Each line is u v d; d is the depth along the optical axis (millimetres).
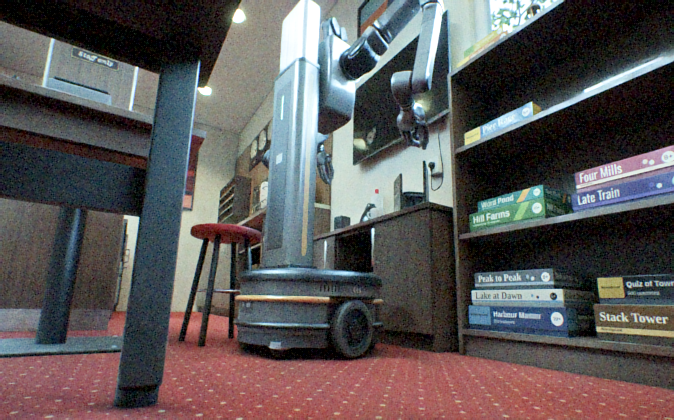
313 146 1371
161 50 805
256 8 3523
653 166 927
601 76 1307
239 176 5012
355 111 2707
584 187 1069
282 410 595
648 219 1030
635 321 926
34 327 1832
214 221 5724
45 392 668
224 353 1218
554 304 1106
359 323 1195
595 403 694
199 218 5598
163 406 600
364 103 2609
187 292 5335
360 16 2953
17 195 559
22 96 1057
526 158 1511
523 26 1277
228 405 615
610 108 1121
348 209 2766
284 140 1383
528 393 760
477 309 1320
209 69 789
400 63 2292
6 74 4515
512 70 1507
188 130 697
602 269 1229
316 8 1506
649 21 1201
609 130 1258
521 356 1155
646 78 972
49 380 764
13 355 1042
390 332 1633
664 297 897
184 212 5485
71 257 1310
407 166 2225
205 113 5532
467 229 1458
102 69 2218
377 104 2461
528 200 1241
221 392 701
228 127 5962
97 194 620
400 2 1377
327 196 3050
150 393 608
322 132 1673
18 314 1805
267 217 1408
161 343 615
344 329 1157
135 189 654
